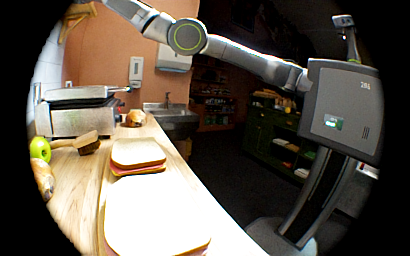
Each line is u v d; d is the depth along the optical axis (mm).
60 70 444
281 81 420
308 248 467
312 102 380
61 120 270
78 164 221
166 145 402
